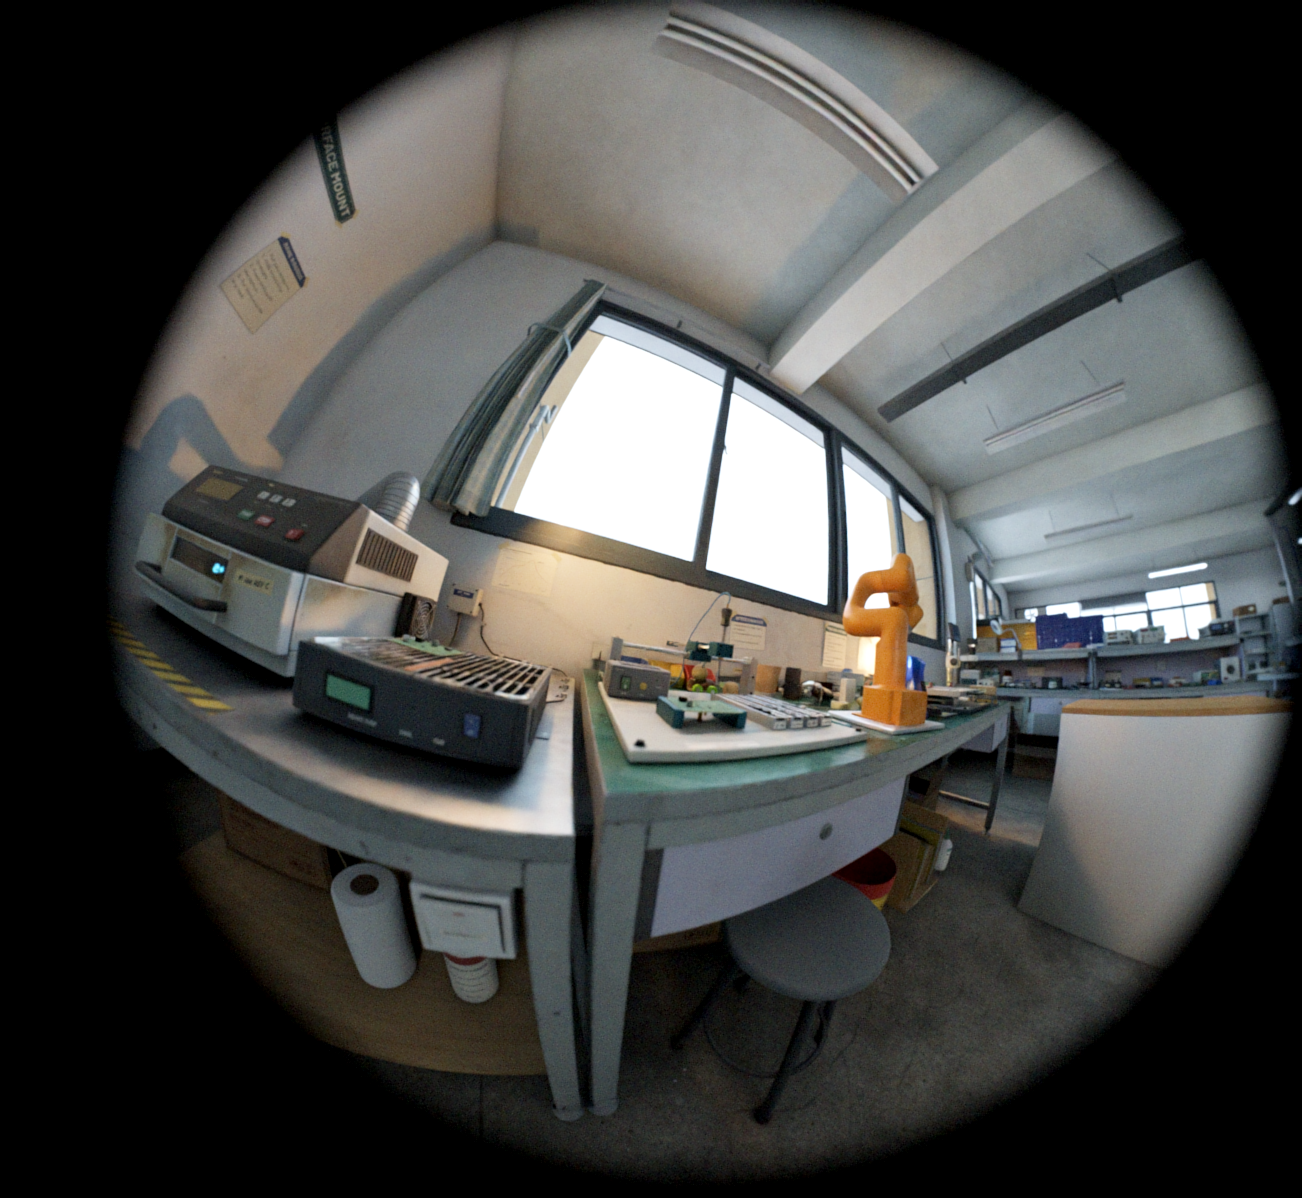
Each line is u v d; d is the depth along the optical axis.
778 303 1.351
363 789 0.101
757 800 0.231
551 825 0.163
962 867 0.625
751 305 1.401
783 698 0.888
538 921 0.125
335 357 0.428
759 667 0.894
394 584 0.343
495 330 0.851
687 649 0.691
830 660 1.415
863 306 1.003
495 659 0.418
